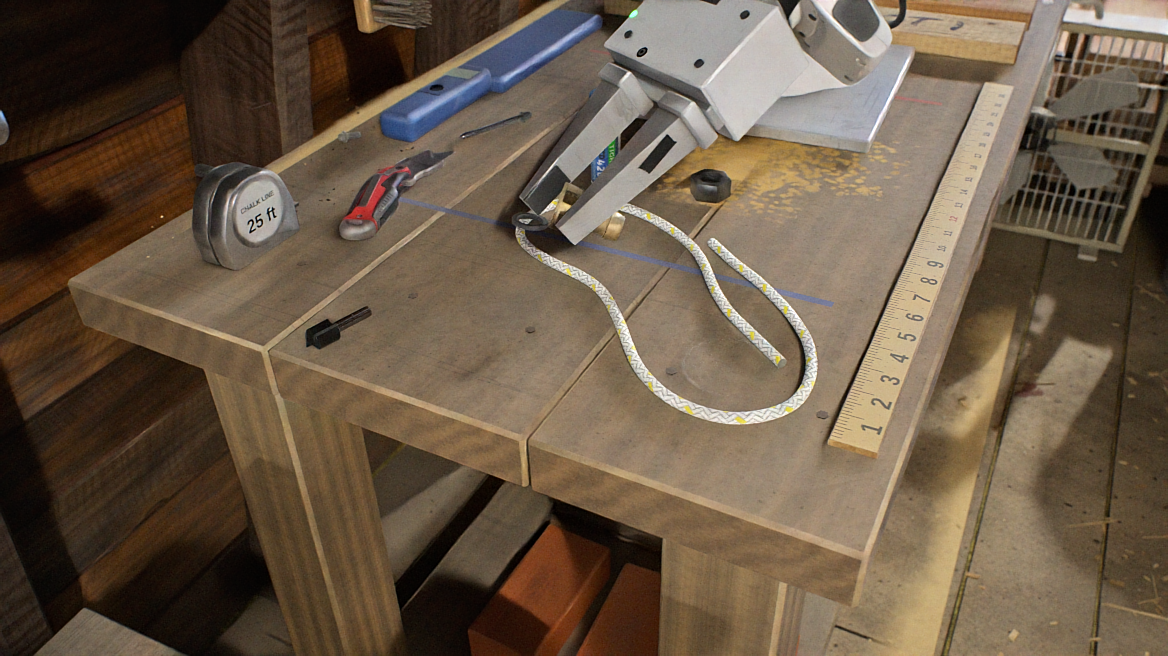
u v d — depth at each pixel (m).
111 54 0.878
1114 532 1.592
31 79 0.816
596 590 1.220
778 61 0.578
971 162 0.844
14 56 0.793
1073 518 1.618
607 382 0.615
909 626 1.448
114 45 0.877
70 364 0.983
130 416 1.099
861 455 0.553
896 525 1.617
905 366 0.611
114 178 0.938
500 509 1.362
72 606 1.141
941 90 0.993
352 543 0.940
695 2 0.609
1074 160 2.288
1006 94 0.966
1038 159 2.427
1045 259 2.289
